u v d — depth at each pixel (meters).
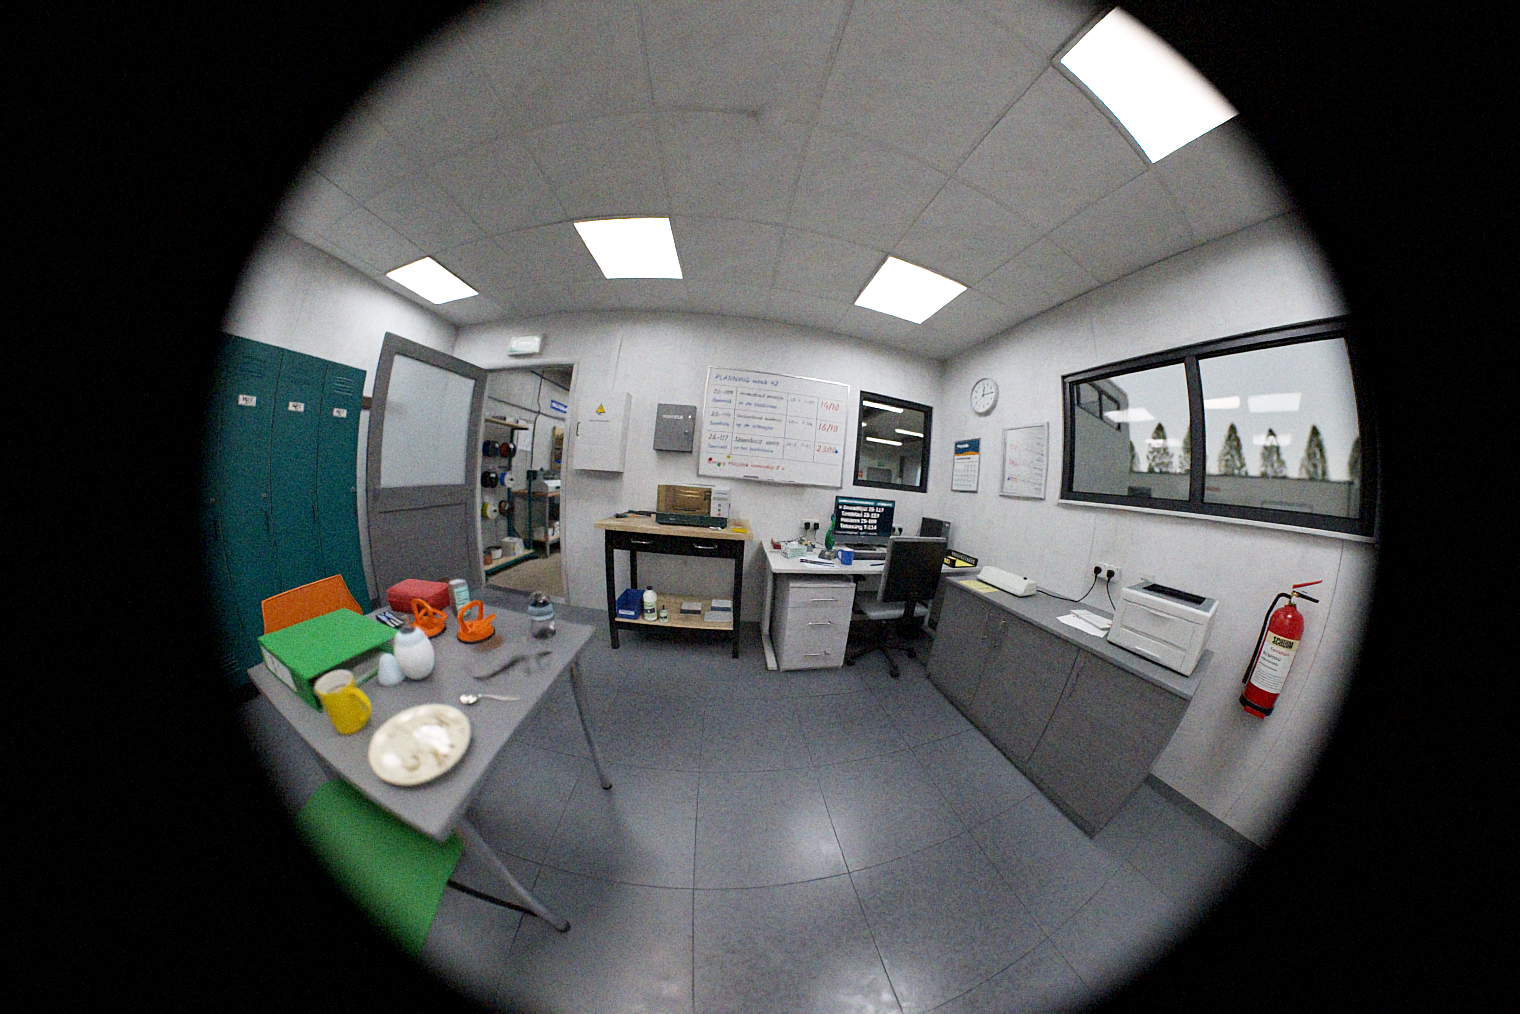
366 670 0.221
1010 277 1.196
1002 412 1.861
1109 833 0.360
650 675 1.527
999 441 1.900
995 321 1.676
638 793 0.758
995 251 1.048
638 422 2.146
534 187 0.675
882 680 1.702
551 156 0.551
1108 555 1.043
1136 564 0.880
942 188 0.781
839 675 1.757
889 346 2.457
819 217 1.099
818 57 0.322
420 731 0.209
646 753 0.967
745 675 1.686
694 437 2.239
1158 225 0.398
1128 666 0.553
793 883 0.501
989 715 1.116
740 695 1.488
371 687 0.206
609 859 0.464
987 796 0.756
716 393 2.226
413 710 0.228
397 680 0.263
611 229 1.093
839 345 2.375
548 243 1.082
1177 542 0.682
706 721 1.245
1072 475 1.335
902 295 1.654
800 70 0.374
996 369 1.889
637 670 1.545
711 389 2.216
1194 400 0.584
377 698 0.198
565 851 0.431
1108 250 0.690
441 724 0.249
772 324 2.259
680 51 0.275
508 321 1.795
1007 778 0.820
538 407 3.376
